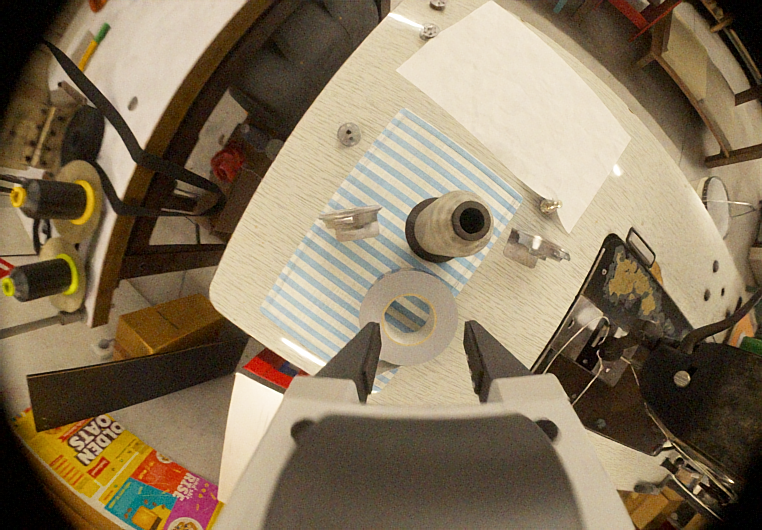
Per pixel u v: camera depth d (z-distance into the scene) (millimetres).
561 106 252
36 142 174
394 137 251
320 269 260
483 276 267
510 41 245
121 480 339
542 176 259
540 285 270
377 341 106
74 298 236
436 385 276
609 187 263
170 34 230
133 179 254
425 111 252
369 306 231
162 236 992
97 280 257
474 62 248
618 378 279
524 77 249
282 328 264
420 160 254
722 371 103
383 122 253
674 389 137
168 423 608
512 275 268
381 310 232
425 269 263
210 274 1013
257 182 639
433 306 233
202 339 883
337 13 479
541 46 246
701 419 101
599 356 276
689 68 712
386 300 231
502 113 252
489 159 258
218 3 229
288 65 488
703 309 284
